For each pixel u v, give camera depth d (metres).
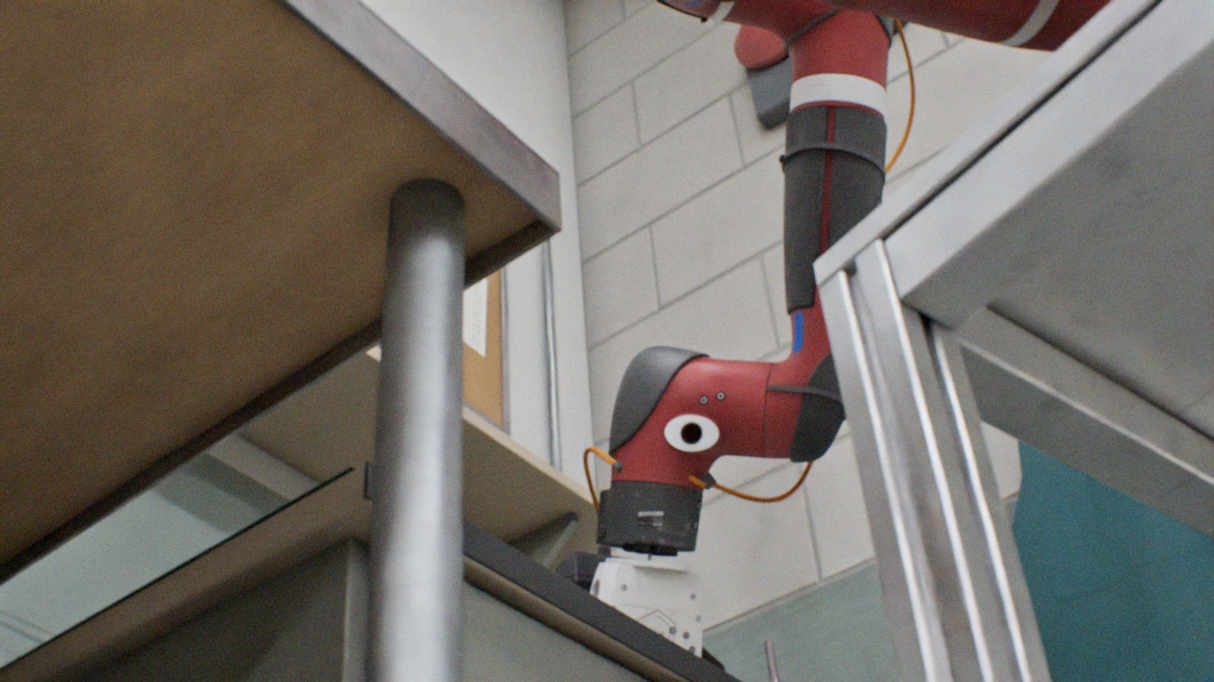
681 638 1.168
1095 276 0.621
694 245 2.305
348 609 0.728
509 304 2.209
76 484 0.874
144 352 0.779
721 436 1.174
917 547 0.516
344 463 1.600
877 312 0.575
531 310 2.259
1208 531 0.735
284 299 0.753
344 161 0.680
